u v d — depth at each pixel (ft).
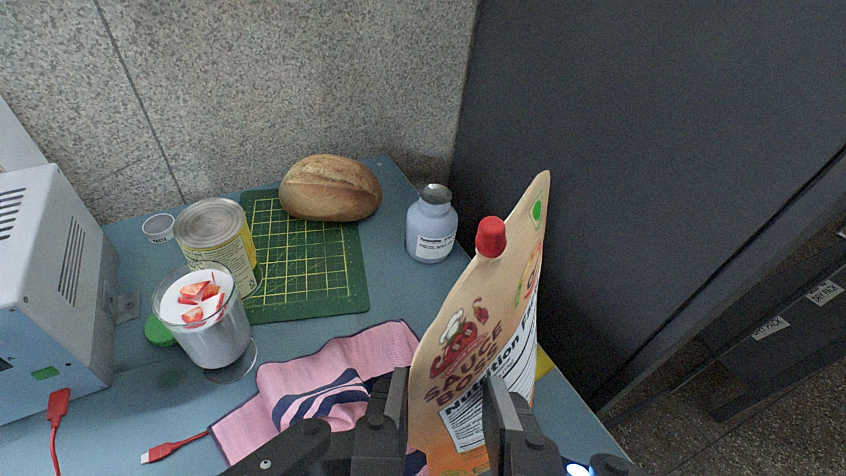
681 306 1.368
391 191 1.983
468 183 2.425
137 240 1.734
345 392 1.077
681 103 1.186
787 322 3.583
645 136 1.316
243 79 1.710
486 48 1.933
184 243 1.268
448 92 2.220
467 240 2.631
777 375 2.974
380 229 1.786
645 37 1.231
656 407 3.608
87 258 1.355
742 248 1.160
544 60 1.622
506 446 0.362
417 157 2.458
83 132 1.590
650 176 1.338
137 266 1.627
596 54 1.400
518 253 0.418
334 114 2.011
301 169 1.699
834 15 0.856
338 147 2.159
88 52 1.423
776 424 3.503
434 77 2.114
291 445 0.333
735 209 1.131
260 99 1.800
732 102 1.068
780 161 1.008
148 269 1.615
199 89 1.663
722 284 1.221
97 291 1.357
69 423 1.184
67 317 1.118
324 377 1.221
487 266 0.380
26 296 0.962
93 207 1.813
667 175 1.284
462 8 1.914
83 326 1.193
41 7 1.293
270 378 1.185
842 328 3.544
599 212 1.574
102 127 1.606
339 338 1.364
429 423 0.453
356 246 1.697
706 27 1.076
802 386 3.750
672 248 1.335
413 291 1.537
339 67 1.855
